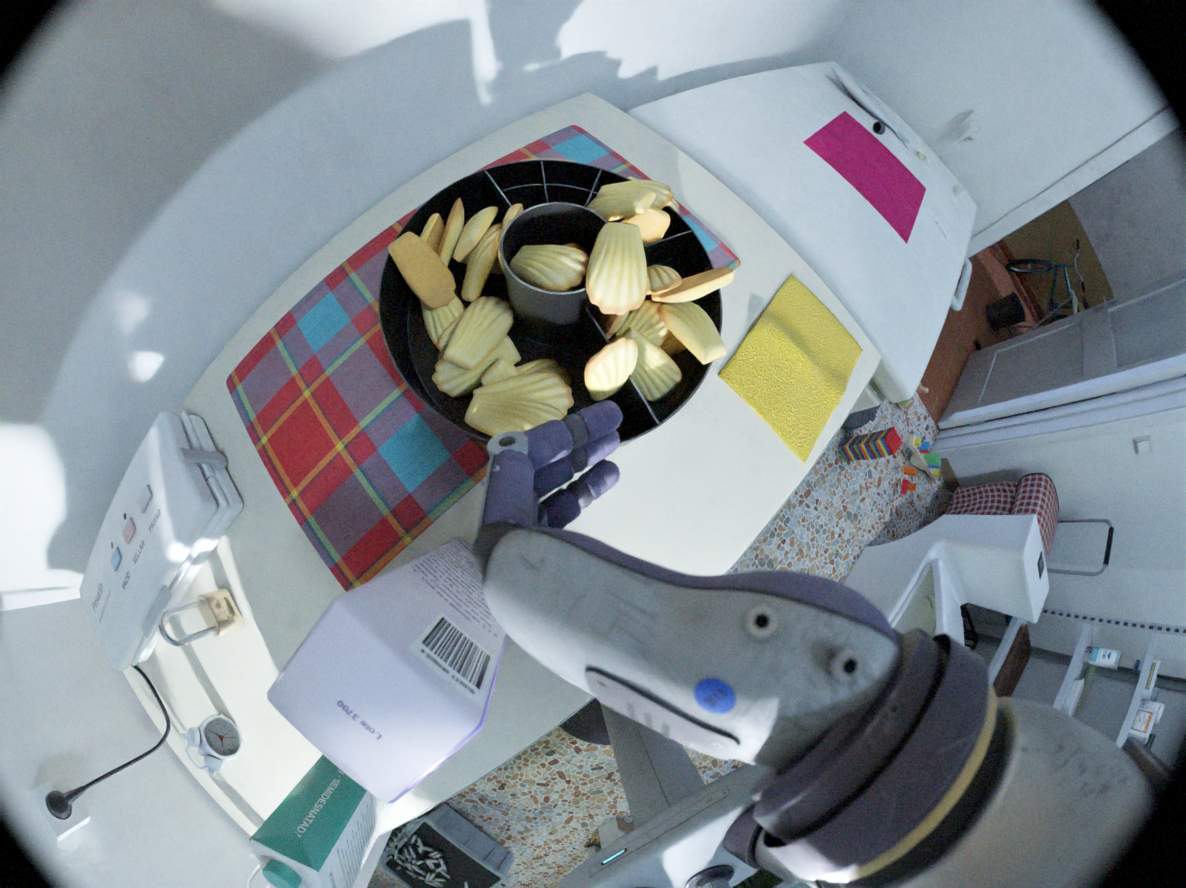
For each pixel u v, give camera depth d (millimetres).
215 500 262
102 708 165
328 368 323
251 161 195
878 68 498
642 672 69
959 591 909
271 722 270
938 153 561
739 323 366
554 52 311
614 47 346
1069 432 597
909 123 567
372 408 322
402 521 313
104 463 227
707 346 280
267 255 294
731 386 355
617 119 395
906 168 485
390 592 141
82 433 180
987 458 1056
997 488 958
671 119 421
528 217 254
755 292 374
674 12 314
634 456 340
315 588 300
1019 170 363
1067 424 611
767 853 278
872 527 1286
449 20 200
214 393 310
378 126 270
